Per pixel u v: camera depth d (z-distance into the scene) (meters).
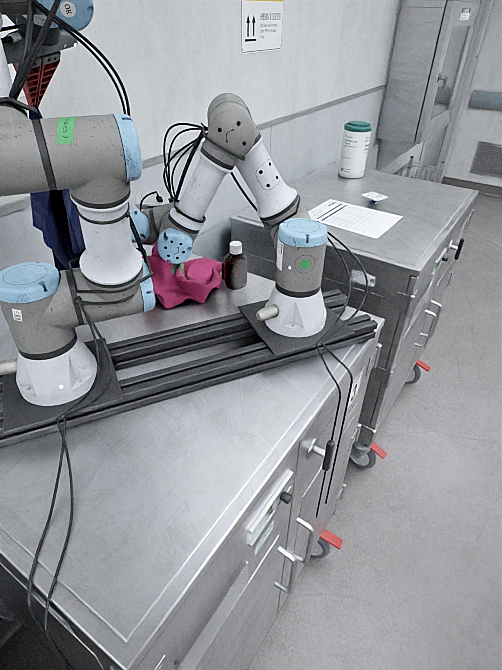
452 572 1.525
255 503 0.662
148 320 0.980
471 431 2.037
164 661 0.557
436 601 1.449
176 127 1.217
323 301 0.895
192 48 1.166
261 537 0.762
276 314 0.855
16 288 0.602
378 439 1.989
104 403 0.712
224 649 0.814
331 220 1.456
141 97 1.083
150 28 1.037
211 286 1.015
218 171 0.721
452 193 1.698
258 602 0.925
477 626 1.392
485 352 2.511
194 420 0.747
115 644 0.488
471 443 1.981
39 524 0.594
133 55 1.023
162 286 1.079
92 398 0.720
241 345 0.915
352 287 1.350
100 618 0.506
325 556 1.513
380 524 1.661
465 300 2.957
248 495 0.639
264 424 0.743
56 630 0.699
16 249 0.946
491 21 3.961
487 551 1.586
